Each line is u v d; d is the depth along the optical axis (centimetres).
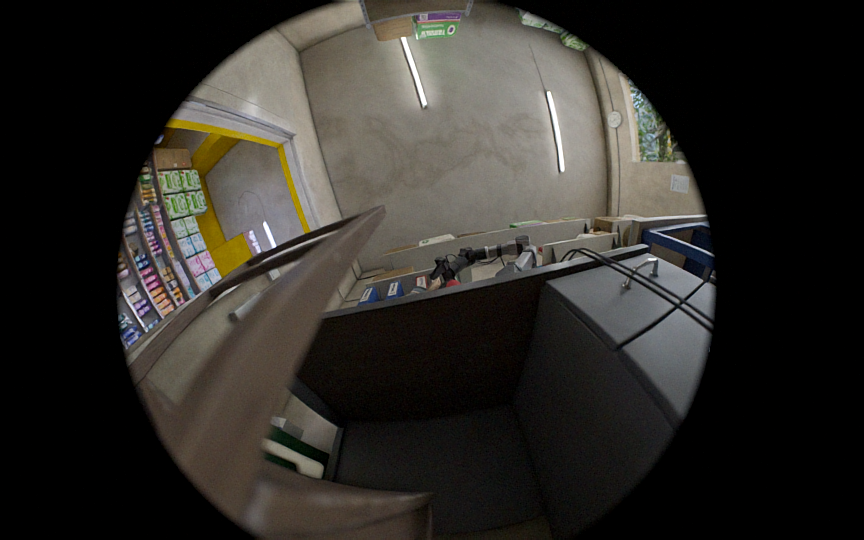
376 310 32.0
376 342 36.2
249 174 182.2
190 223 137.1
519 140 156.6
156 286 85.5
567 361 22.9
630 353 10.7
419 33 61.7
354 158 172.7
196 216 161.7
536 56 84.3
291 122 93.2
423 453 45.7
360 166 178.2
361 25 69.8
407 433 53.7
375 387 45.7
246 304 63.3
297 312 7.0
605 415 12.6
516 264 48.4
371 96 133.4
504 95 127.1
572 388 21.0
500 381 45.5
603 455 10.5
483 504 26.3
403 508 8.8
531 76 104.9
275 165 183.0
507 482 30.2
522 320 33.8
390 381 43.8
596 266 27.3
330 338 35.9
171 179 87.7
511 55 91.6
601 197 177.7
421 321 33.3
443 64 110.5
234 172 174.7
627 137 91.4
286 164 115.8
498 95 128.2
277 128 82.3
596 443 12.6
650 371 7.8
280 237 239.8
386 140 163.7
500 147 164.0
